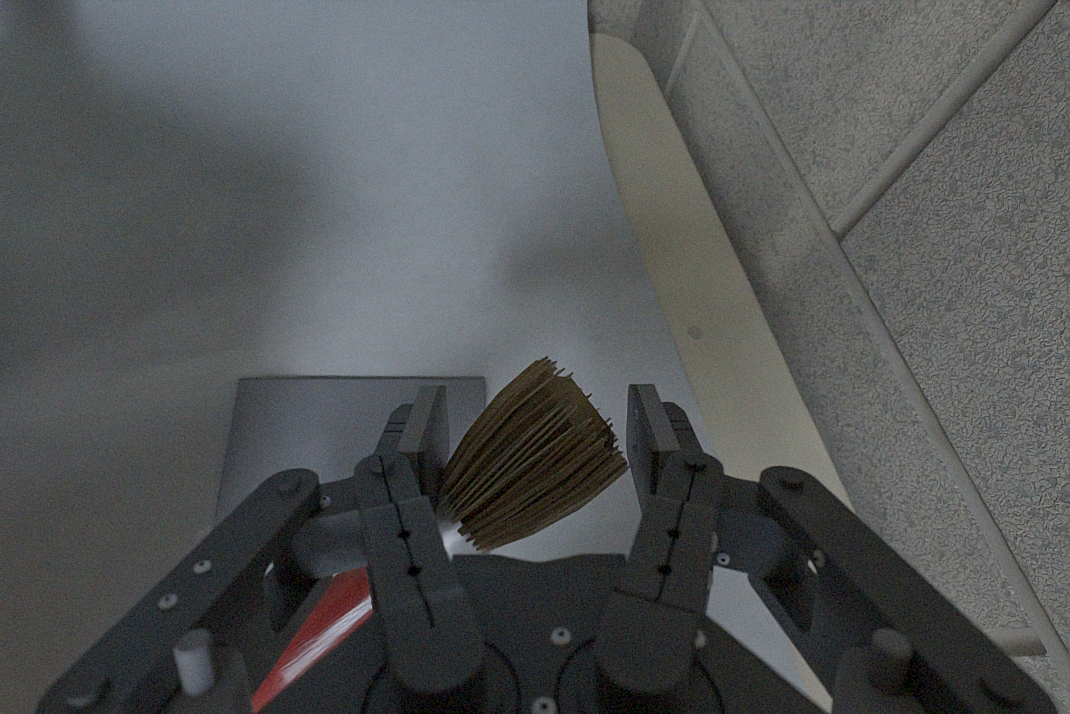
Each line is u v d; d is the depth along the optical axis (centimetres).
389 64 41.1
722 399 36.4
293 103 39.8
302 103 39.9
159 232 36.1
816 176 36.0
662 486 12.5
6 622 26.2
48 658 25.8
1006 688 8.1
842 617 10.4
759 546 12.6
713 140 45.7
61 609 26.7
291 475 12.8
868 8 31.0
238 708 9.3
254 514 11.9
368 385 33.2
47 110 36.5
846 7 32.3
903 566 10.4
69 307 33.3
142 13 37.0
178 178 37.6
